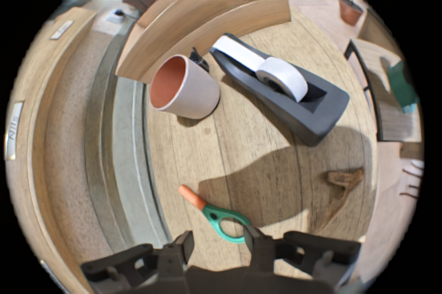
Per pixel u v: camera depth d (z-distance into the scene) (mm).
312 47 97
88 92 165
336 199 92
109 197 181
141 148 287
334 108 59
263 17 107
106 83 199
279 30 119
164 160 253
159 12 181
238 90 165
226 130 176
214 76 185
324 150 107
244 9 95
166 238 266
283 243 54
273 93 101
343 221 79
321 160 109
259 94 115
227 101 174
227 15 107
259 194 151
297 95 85
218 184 184
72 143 131
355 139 80
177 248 60
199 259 213
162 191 263
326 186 103
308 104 96
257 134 153
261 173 150
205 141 195
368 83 118
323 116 66
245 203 161
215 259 189
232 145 172
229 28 135
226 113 176
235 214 159
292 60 119
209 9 95
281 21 108
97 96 180
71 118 129
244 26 130
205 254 202
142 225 230
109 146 214
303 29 96
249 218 157
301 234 51
